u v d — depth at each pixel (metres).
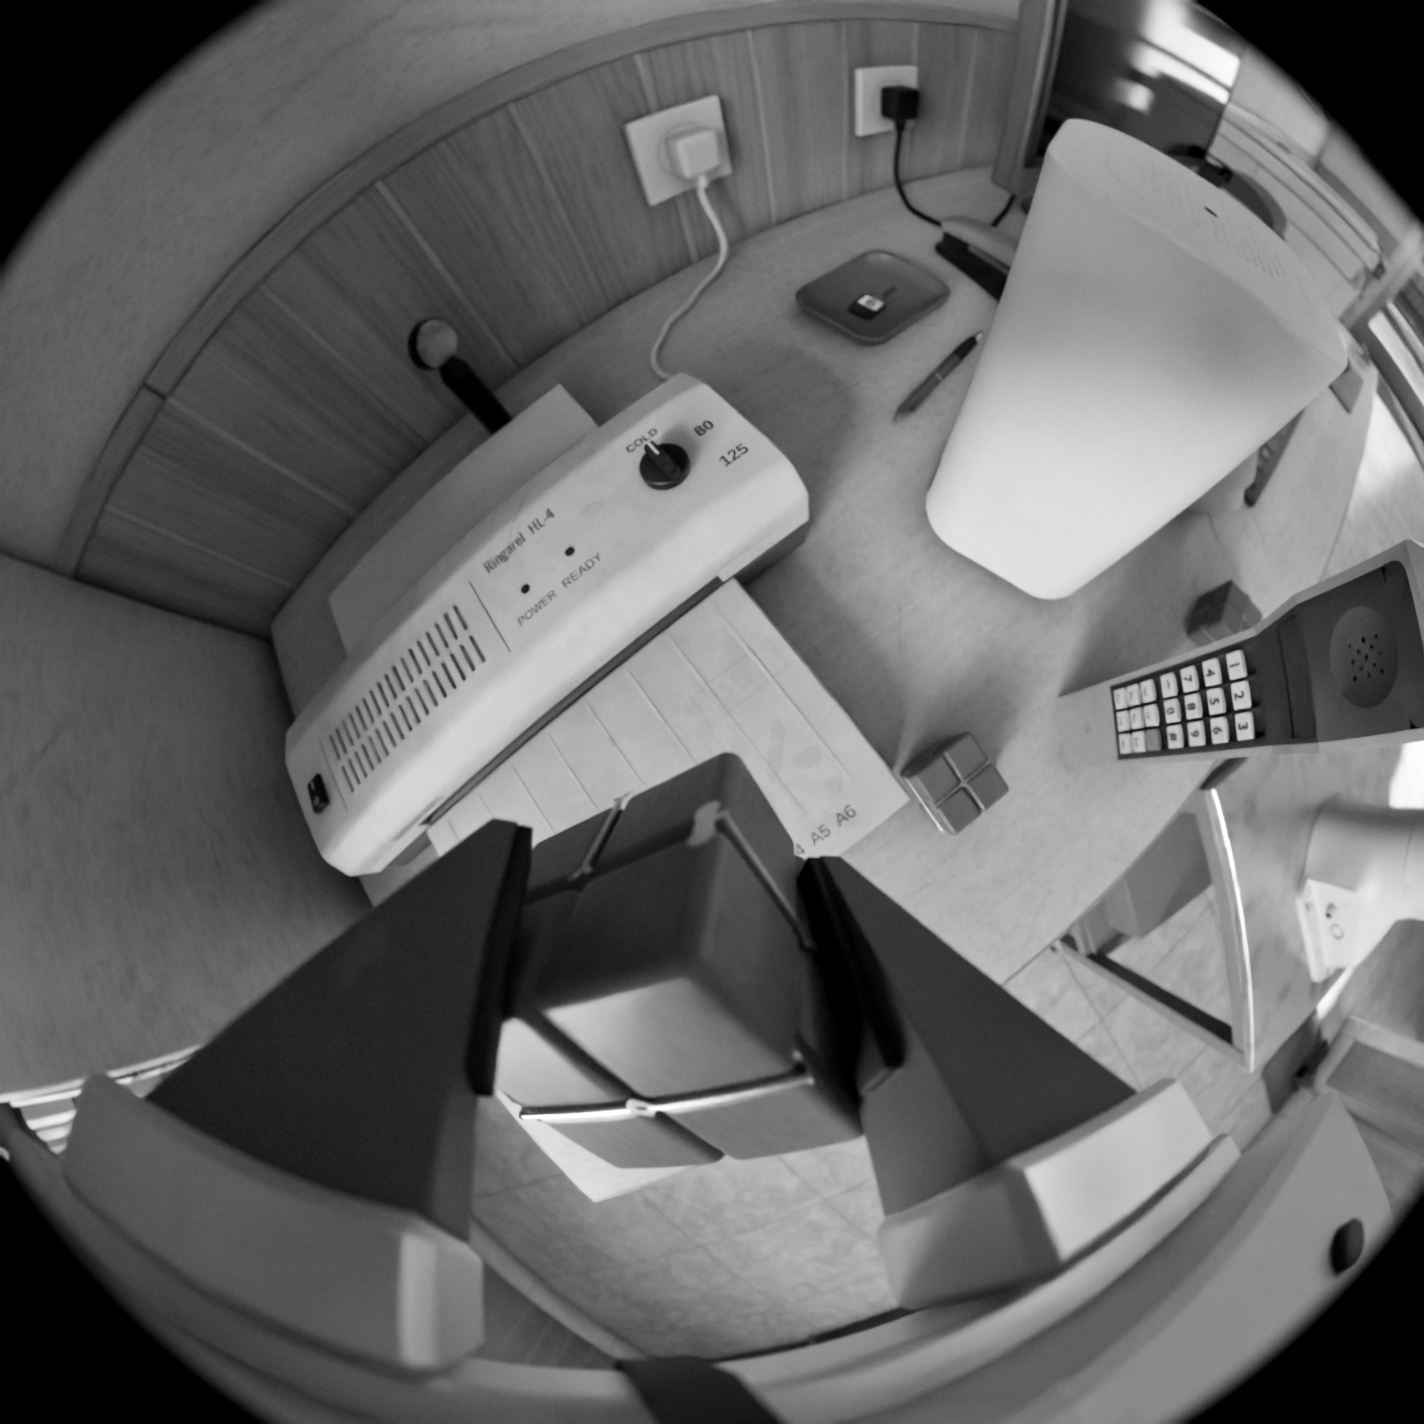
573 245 0.293
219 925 0.203
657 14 0.116
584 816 0.277
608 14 0.106
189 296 0.123
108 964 0.110
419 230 0.207
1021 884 0.268
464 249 0.243
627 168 0.246
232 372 0.191
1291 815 0.307
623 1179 0.274
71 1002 0.073
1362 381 0.227
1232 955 0.323
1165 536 0.278
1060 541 0.215
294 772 0.261
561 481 0.255
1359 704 0.060
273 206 0.120
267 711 0.353
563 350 0.369
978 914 0.270
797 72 0.196
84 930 0.104
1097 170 0.063
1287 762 0.315
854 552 0.309
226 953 0.197
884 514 0.309
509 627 0.247
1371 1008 0.574
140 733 0.206
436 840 0.288
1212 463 0.116
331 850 0.251
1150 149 0.063
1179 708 0.165
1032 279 0.110
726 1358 0.783
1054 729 0.277
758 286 0.351
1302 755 0.311
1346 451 0.241
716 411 0.247
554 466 0.266
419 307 0.262
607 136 0.211
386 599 0.318
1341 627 0.065
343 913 0.314
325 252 0.174
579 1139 0.051
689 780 0.068
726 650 0.277
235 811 0.267
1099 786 0.268
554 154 0.207
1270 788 0.317
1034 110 0.140
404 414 0.337
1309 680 0.079
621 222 0.293
